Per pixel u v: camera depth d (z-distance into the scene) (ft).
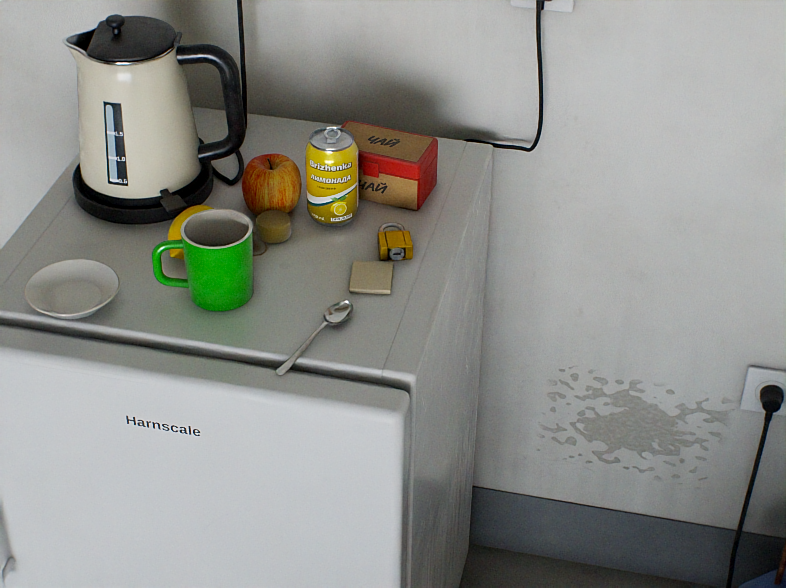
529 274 6.904
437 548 6.416
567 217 6.659
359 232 5.727
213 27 6.481
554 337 7.100
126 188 5.685
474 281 6.326
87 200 5.761
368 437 4.929
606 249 6.716
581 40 6.104
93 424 5.209
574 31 6.087
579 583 7.875
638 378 7.133
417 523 5.613
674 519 7.652
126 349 5.118
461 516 7.261
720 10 5.880
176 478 5.281
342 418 4.903
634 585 7.868
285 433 5.009
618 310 6.911
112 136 5.573
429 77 6.382
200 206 5.515
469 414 6.927
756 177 6.306
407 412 4.927
